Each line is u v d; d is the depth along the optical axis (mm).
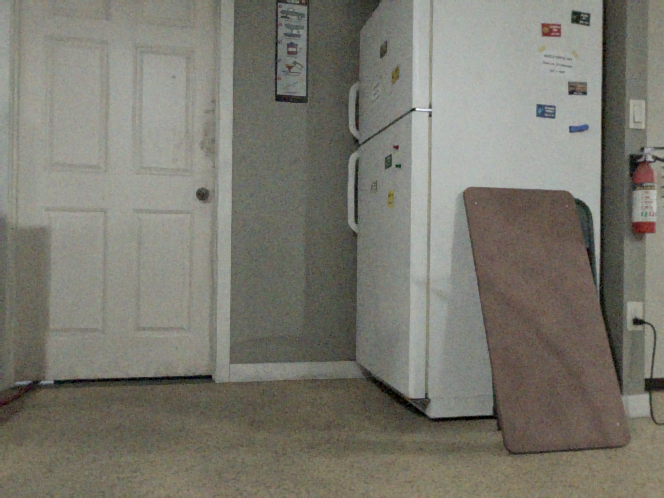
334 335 2896
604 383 1952
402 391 2185
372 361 2568
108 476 1593
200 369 2825
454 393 2148
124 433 1972
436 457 1775
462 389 2154
